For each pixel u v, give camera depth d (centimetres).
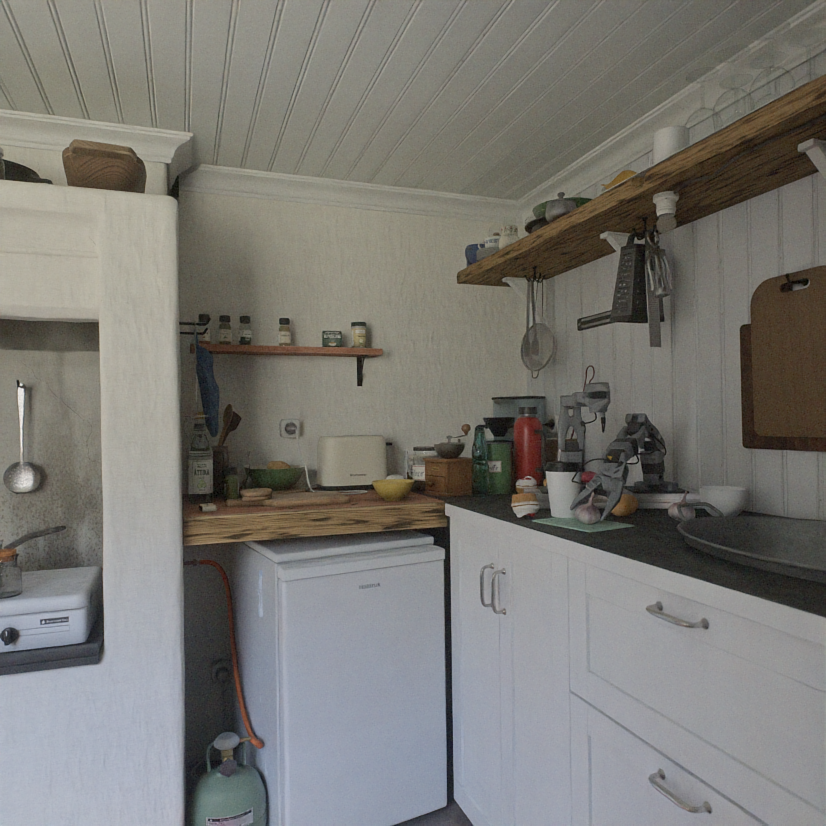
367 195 236.5
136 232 153.4
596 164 210.9
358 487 217.3
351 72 158.5
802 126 117.3
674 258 182.4
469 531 171.6
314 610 164.3
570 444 165.7
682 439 180.3
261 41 144.9
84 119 180.5
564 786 129.7
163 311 155.4
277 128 188.1
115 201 151.9
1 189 144.0
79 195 149.4
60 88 163.7
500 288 257.9
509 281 241.8
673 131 146.5
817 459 142.2
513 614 150.6
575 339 228.7
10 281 149.6
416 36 143.9
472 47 148.6
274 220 227.8
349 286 236.8
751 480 158.8
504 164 217.0
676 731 99.9
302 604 162.8
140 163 156.1
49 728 146.1
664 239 186.0
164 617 154.7
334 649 166.9
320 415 232.6
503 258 216.2
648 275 168.9
